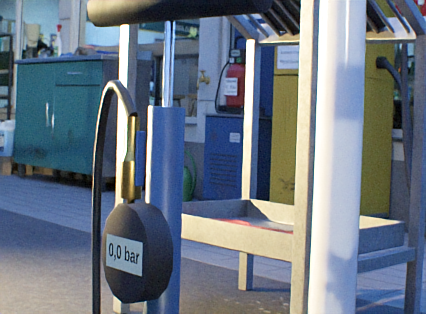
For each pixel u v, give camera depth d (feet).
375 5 7.292
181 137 2.135
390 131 14.697
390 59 14.586
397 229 7.234
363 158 14.003
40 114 21.051
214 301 8.369
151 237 2.011
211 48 18.602
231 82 16.673
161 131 2.108
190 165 19.151
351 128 5.468
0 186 19.116
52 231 12.516
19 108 21.926
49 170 23.687
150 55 20.041
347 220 5.489
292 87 14.552
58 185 20.343
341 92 5.451
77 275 9.252
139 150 2.239
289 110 14.608
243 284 9.003
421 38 7.247
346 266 5.503
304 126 5.885
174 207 2.126
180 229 2.153
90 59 19.170
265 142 16.636
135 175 2.238
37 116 21.170
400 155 14.726
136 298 2.032
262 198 16.654
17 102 22.016
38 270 9.363
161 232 2.041
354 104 5.469
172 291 2.135
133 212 2.039
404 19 7.533
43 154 20.929
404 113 12.857
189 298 8.445
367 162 14.114
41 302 7.791
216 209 8.494
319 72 5.599
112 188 20.421
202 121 18.834
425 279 10.019
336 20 5.449
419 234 7.282
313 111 5.875
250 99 8.922
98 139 2.479
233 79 16.629
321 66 5.556
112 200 17.584
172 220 2.125
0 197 16.743
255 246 6.476
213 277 9.657
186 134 19.258
